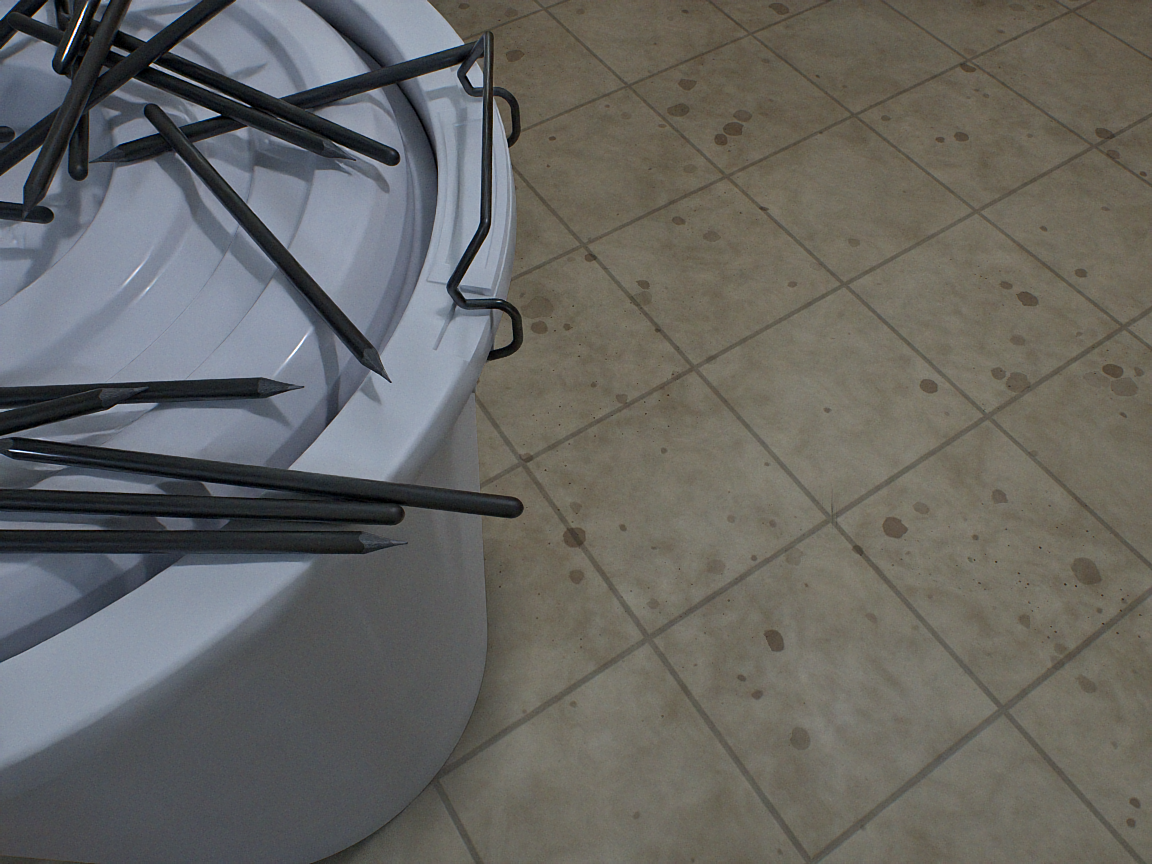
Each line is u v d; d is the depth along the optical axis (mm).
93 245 334
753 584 852
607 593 847
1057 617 833
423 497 278
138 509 267
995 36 1329
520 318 333
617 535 880
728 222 1117
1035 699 791
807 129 1214
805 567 861
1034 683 799
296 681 376
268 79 394
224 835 499
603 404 966
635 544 875
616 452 933
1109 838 729
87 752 252
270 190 356
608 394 973
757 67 1289
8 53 399
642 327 1025
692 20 1352
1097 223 1115
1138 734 775
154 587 264
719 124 1220
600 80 1273
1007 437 942
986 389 976
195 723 338
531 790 751
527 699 792
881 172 1167
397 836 731
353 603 374
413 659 501
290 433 306
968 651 815
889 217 1121
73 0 429
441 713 644
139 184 352
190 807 419
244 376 299
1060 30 1336
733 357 1001
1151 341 1012
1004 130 1212
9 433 274
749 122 1222
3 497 264
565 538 879
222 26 416
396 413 300
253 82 393
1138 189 1148
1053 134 1207
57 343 310
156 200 347
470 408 460
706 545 874
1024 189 1149
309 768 477
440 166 368
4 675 249
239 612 260
